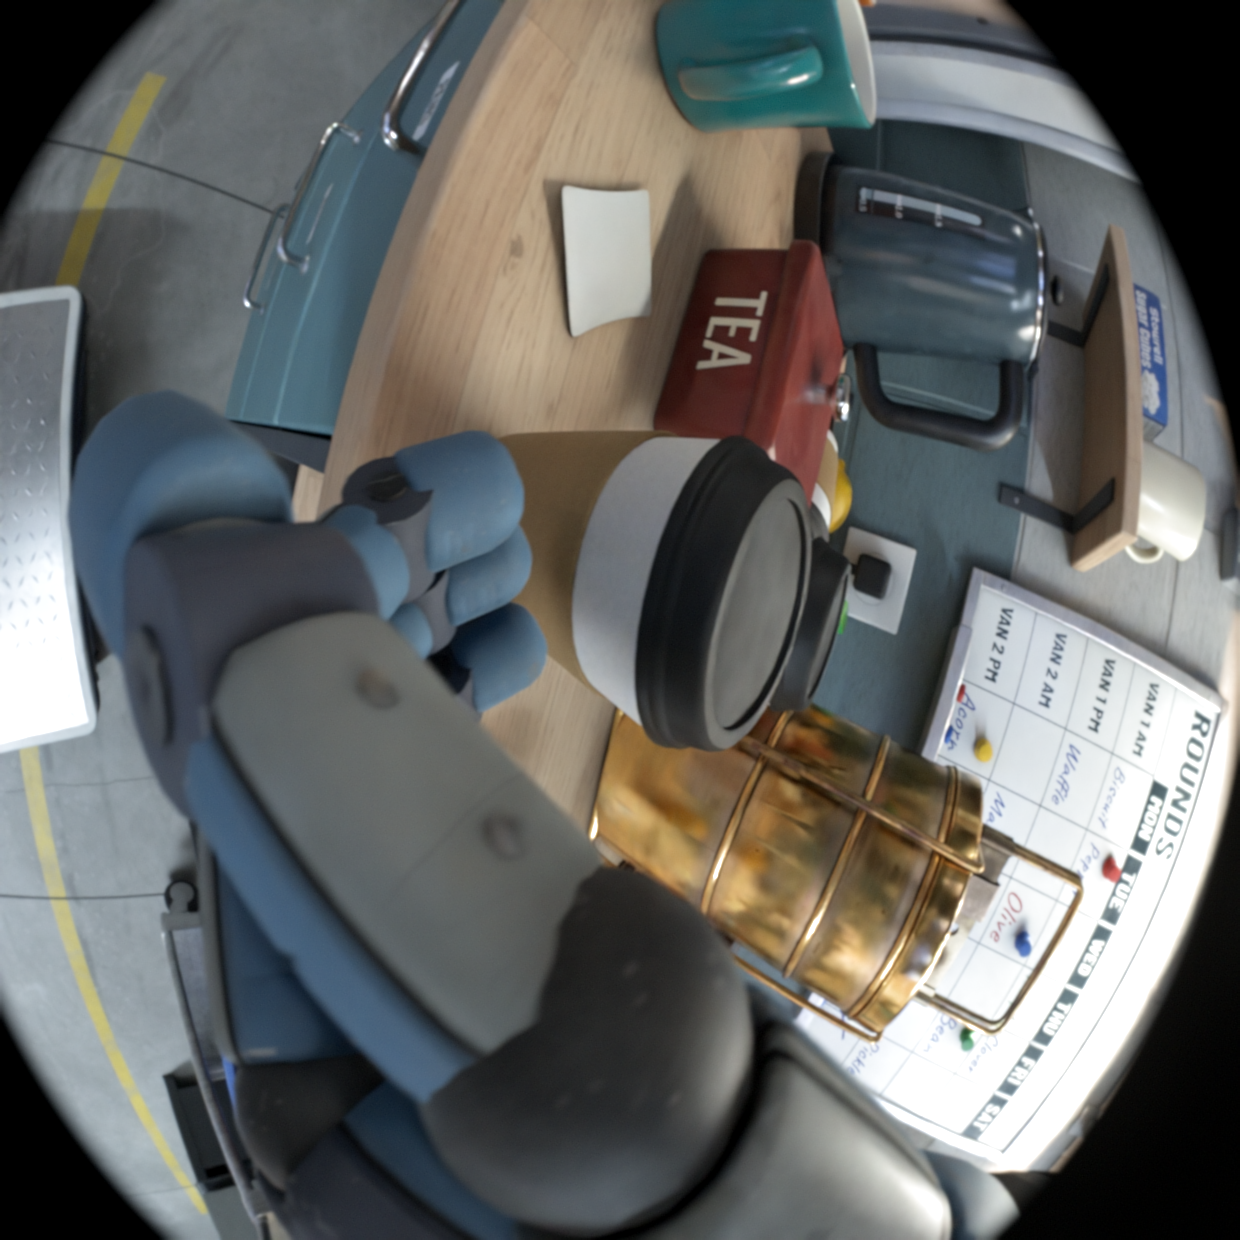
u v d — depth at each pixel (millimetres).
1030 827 319
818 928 183
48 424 344
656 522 90
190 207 500
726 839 216
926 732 381
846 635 490
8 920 382
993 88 186
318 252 318
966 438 294
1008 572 371
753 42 123
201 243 545
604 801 267
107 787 624
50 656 410
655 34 148
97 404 490
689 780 236
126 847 666
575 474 108
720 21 124
